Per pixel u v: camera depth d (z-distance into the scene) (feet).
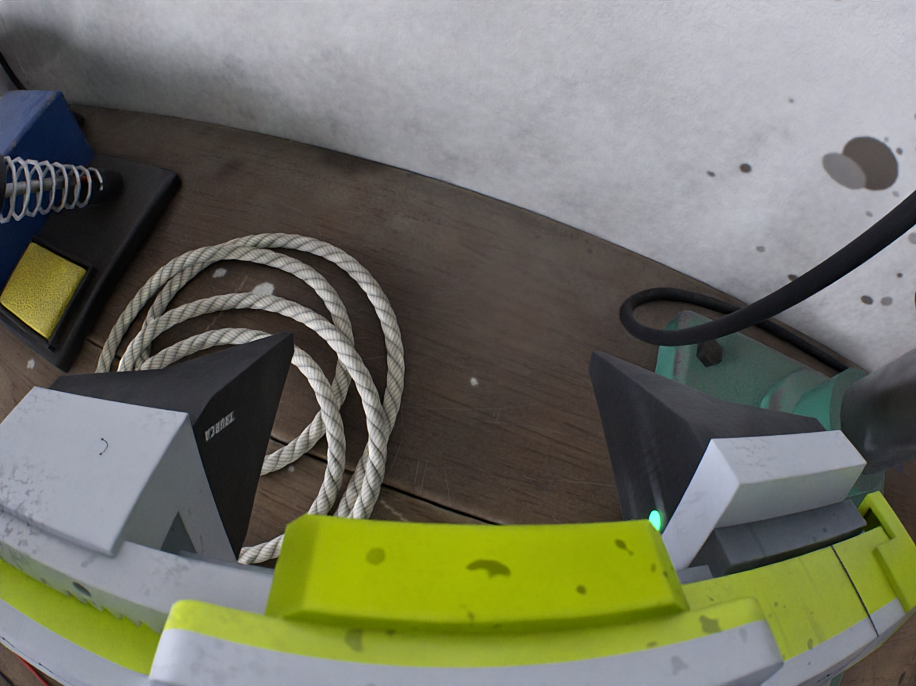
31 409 0.183
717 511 0.208
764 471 0.201
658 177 0.718
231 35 0.695
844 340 0.830
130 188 0.784
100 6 0.623
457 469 0.703
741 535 0.202
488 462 0.712
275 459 0.653
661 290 0.840
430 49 0.646
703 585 0.179
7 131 0.571
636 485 0.308
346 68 0.725
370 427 0.663
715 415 0.265
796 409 0.625
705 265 0.852
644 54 0.530
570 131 0.707
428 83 0.711
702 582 0.181
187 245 0.809
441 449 0.713
